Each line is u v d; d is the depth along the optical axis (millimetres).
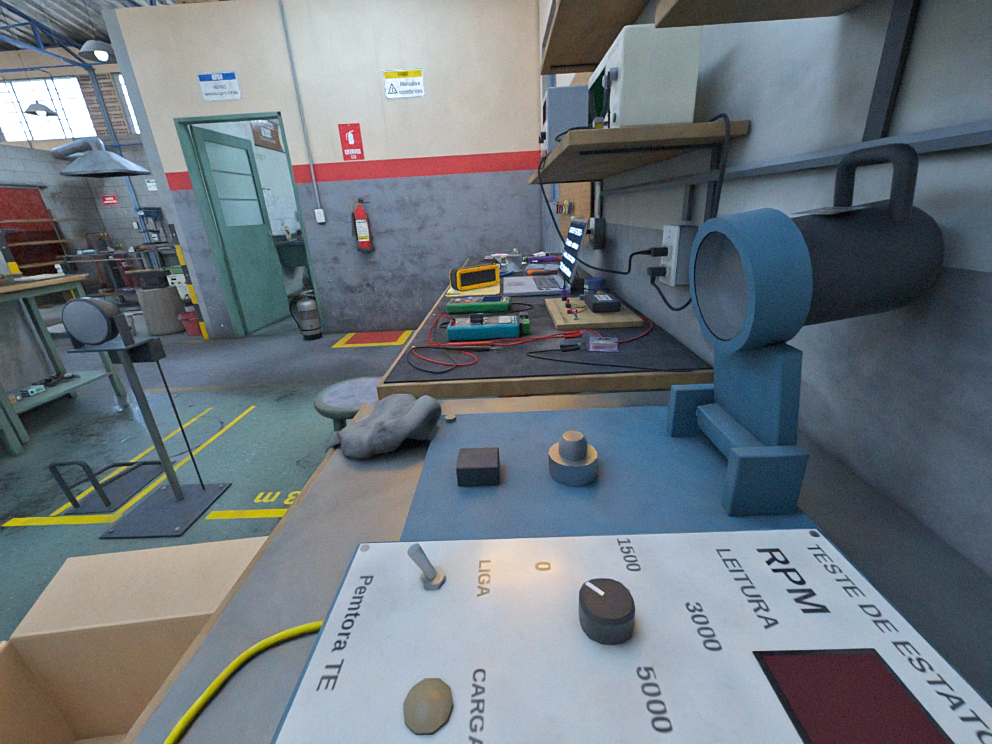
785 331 343
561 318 1061
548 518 388
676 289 913
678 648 197
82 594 957
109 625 904
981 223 324
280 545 390
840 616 208
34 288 2583
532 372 767
